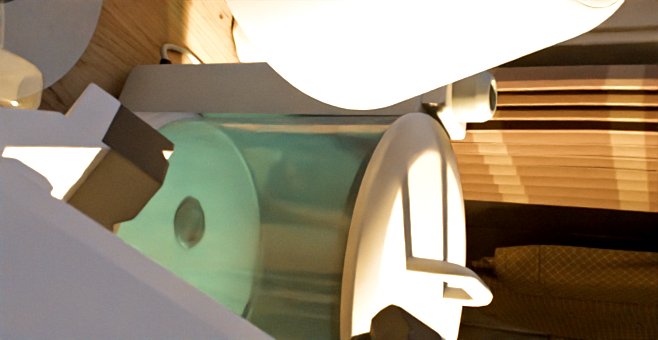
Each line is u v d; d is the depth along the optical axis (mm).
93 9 506
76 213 60
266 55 294
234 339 61
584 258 951
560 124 658
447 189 448
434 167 424
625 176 701
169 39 607
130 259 60
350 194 367
